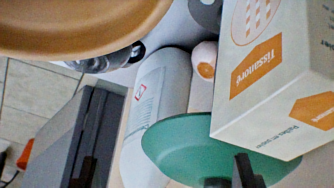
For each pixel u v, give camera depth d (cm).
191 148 37.0
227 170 38.0
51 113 290.1
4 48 42.7
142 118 55.8
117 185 122.1
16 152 362.9
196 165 38.5
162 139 38.4
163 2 33.8
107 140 241.9
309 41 24.8
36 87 263.4
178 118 36.6
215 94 33.7
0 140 345.7
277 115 28.3
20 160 318.2
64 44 42.5
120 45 39.3
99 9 41.5
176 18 54.9
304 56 24.6
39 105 282.9
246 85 29.8
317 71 24.0
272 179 40.1
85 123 240.6
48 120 299.8
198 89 68.0
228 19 36.2
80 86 255.0
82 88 253.0
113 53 52.5
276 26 28.6
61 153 240.1
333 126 28.5
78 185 22.2
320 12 26.4
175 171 40.9
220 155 36.8
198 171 39.0
